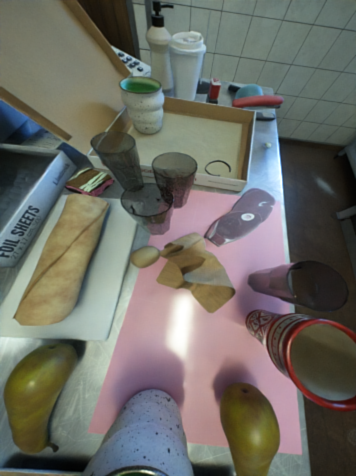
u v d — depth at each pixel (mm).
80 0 1022
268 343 158
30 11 256
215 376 211
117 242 271
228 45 1138
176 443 130
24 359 171
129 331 226
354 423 850
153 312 238
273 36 1073
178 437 144
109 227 282
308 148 1836
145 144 393
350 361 146
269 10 974
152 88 352
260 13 989
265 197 329
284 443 189
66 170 321
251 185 364
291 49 1121
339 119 1525
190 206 324
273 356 150
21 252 259
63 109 287
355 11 943
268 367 219
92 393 197
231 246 293
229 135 432
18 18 244
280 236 309
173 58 399
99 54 347
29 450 162
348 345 149
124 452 119
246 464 147
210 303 246
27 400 151
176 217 311
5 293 237
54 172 294
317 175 1653
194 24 1062
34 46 258
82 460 174
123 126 408
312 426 834
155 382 204
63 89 288
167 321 234
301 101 1418
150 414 152
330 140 1741
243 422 154
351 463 786
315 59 1154
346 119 1518
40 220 283
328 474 765
